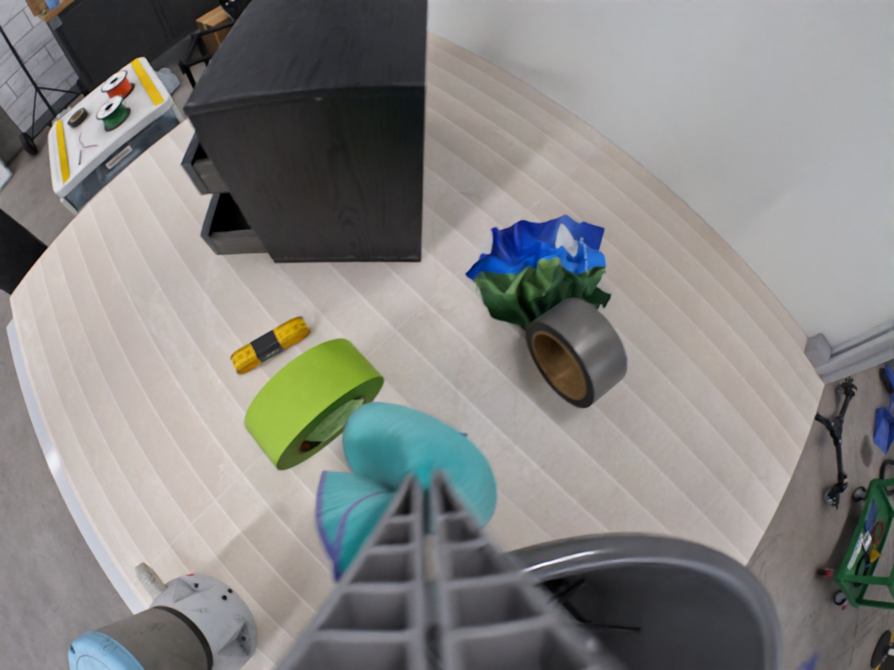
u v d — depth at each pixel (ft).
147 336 1.434
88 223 1.615
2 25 3.025
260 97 0.778
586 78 1.707
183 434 1.316
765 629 0.476
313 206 1.213
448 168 1.763
